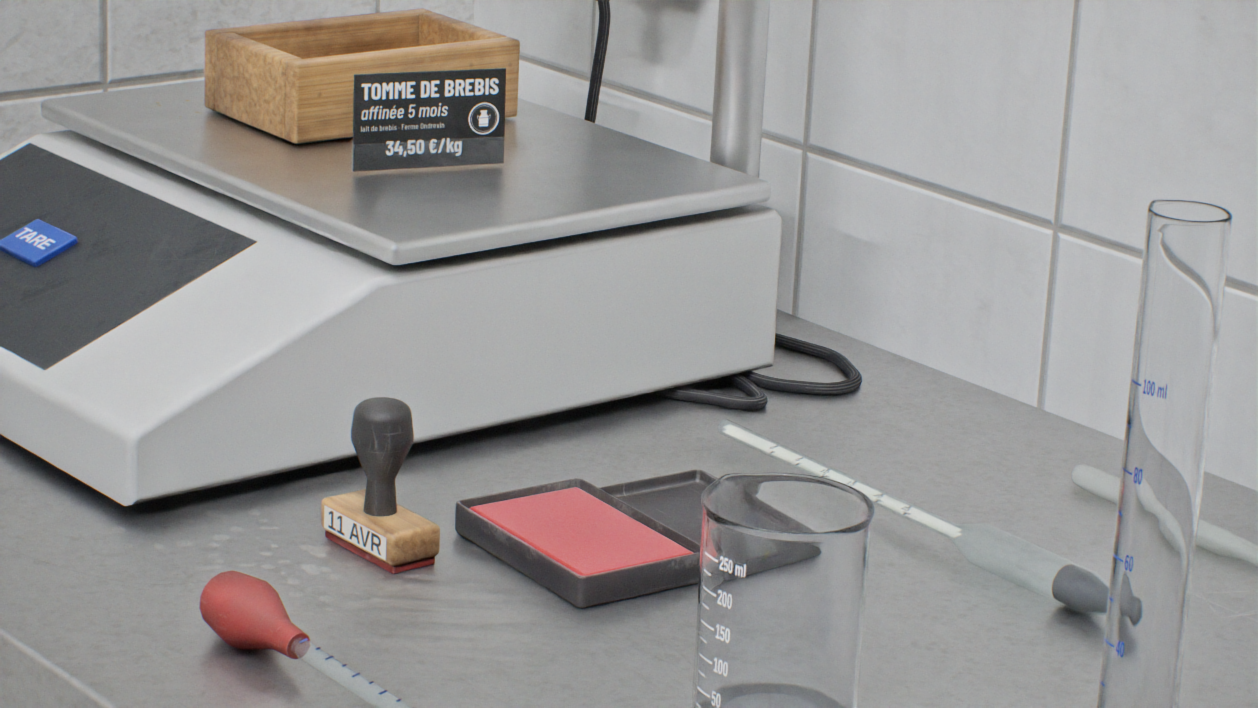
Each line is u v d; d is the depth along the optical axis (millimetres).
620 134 1751
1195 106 1582
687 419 1649
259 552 1438
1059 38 1647
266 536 1457
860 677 1333
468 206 1587
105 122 1719
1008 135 1687
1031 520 1528
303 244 1571
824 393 1696
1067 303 1673
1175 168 1599
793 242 1837
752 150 1708
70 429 1493
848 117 1783
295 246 1569
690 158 1706
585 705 1292
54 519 1465
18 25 1831
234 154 1666
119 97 1778
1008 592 1435
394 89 1632
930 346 1761
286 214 1583
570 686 1310
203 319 1527
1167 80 1594
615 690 1308
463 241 1540
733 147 1704
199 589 1391
